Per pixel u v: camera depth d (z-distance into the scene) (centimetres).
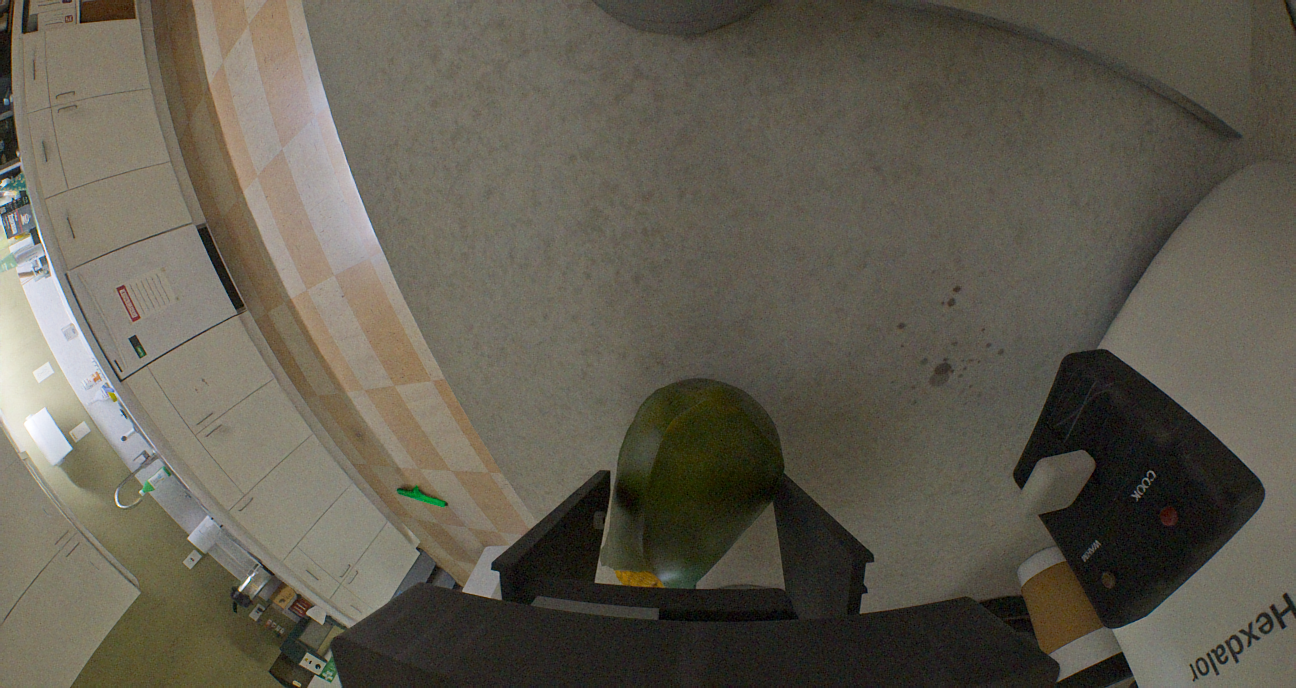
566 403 16.5
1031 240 9.3
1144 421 5.6
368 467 206.6
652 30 8.0
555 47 8.8
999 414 13.1
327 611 158.5
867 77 8.1
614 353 14.6
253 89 80.3
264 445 146.9
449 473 185.0
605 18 8.3
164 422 93.3
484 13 8.3
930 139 8.6
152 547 91.5
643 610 5.3
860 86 8.3
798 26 7.7
